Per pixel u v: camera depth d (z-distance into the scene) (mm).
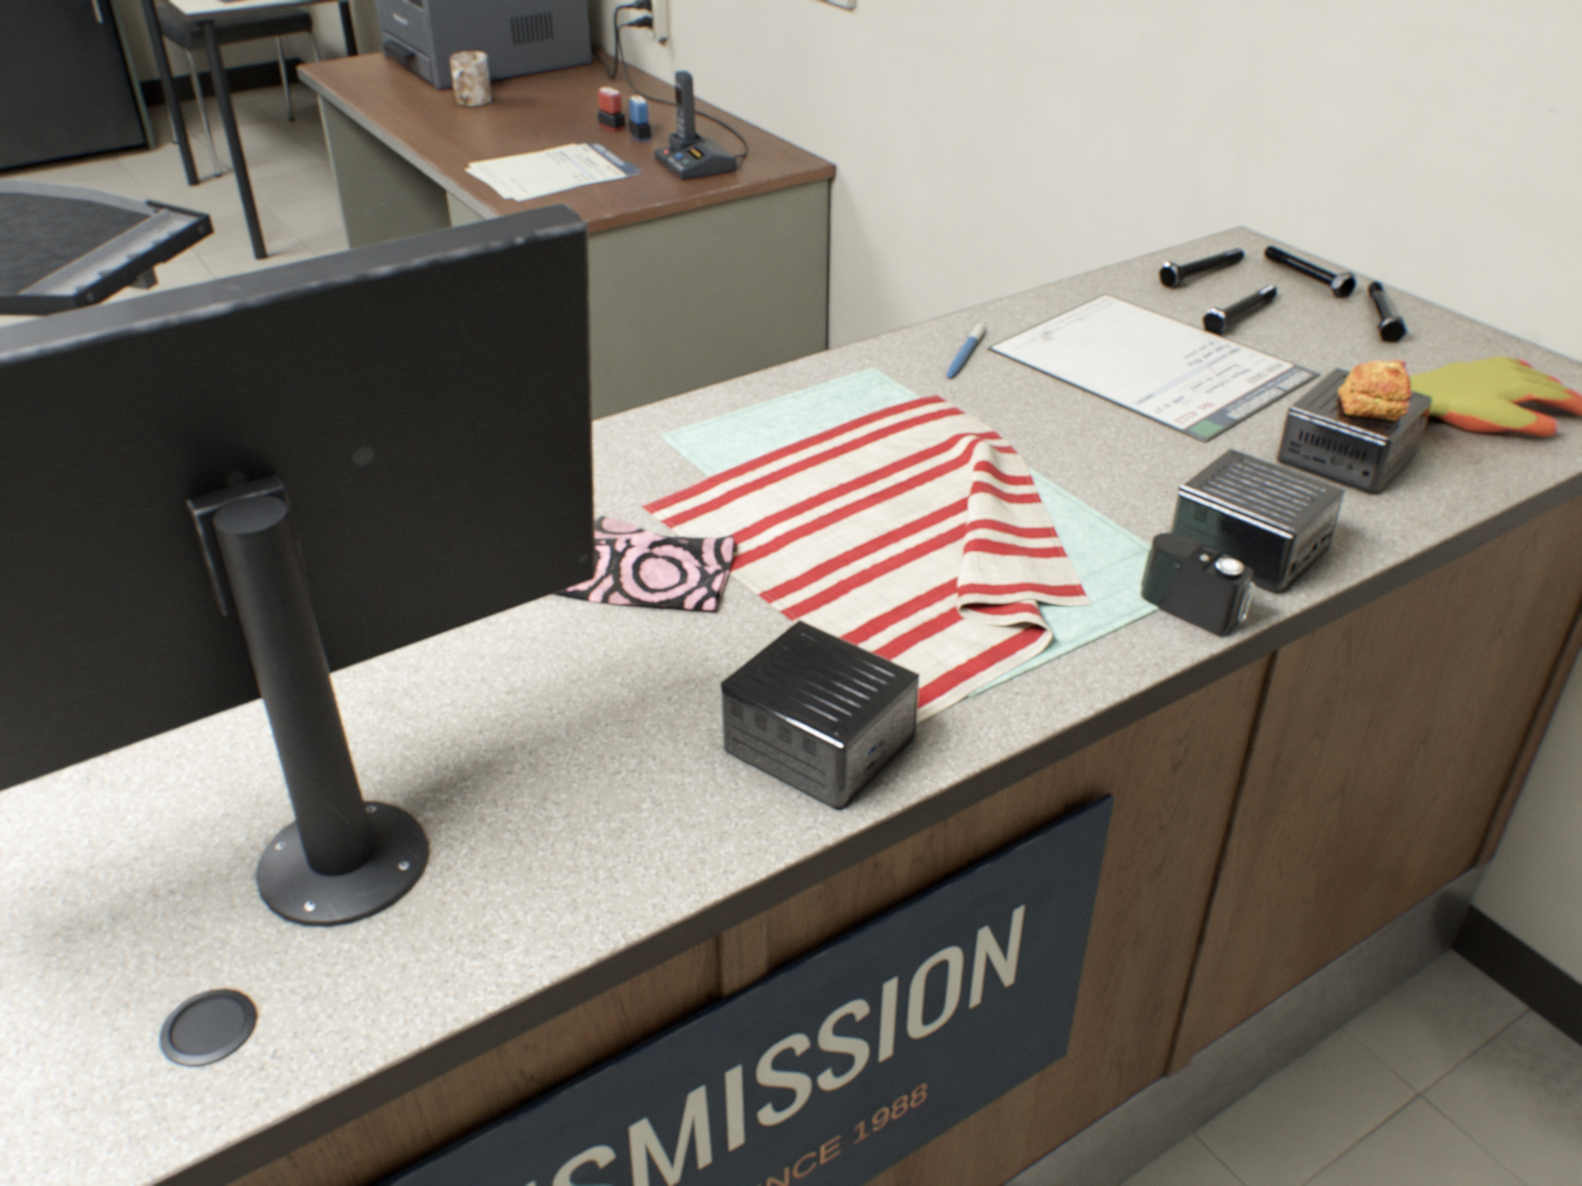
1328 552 1335
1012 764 1110
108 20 4823
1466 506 1402
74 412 776
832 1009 1171
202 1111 846
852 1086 1256
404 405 896
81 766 1094
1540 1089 1933
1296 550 1260
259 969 933
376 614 990
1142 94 2097
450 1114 981
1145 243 2190
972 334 1697
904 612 1250
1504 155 1664
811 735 1028
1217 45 1955
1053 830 1233
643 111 2888
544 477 1001
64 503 805
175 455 826
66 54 4802
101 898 984
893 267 2772
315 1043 886
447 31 3156
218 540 854
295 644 872
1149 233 2176
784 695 1061
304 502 898
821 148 2846
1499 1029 2013
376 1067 872
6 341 746
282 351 824
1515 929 2023
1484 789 1868
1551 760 1881
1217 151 2015
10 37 4687
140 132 5052
